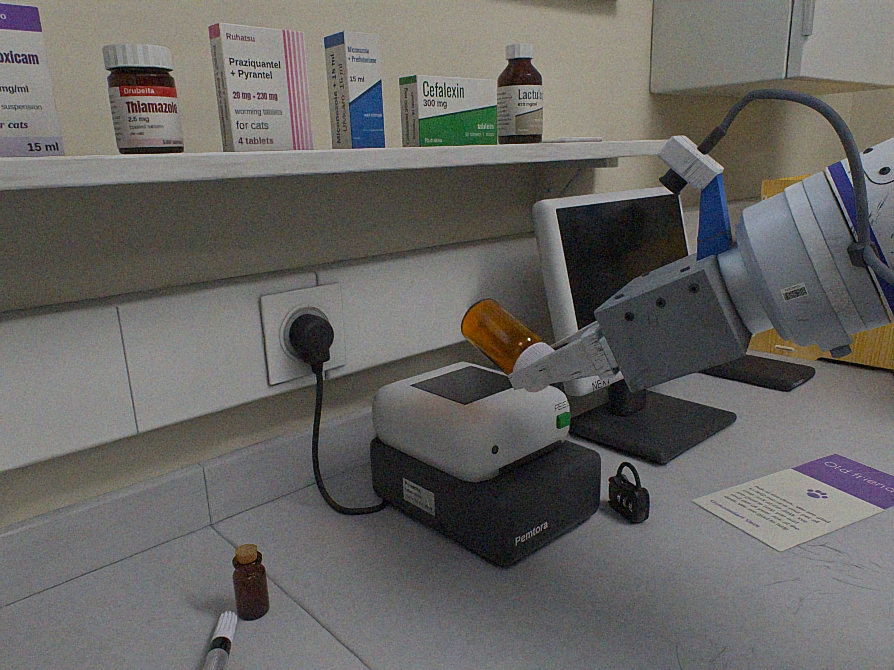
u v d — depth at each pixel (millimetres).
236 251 633
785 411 865
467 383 634
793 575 539
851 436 786
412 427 596
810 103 366
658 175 1087
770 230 390
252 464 663
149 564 586
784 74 887
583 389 725
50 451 512
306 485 710
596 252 751
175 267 598
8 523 544
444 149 598
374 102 576
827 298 377
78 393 518
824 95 1464
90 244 549
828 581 531
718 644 468
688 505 648
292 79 523
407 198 757
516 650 469
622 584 535
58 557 558
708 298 394
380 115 582
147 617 518
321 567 572
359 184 711
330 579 555
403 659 464
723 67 941
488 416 562
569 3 880
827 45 911
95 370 523
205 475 633
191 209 599
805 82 952
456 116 641
